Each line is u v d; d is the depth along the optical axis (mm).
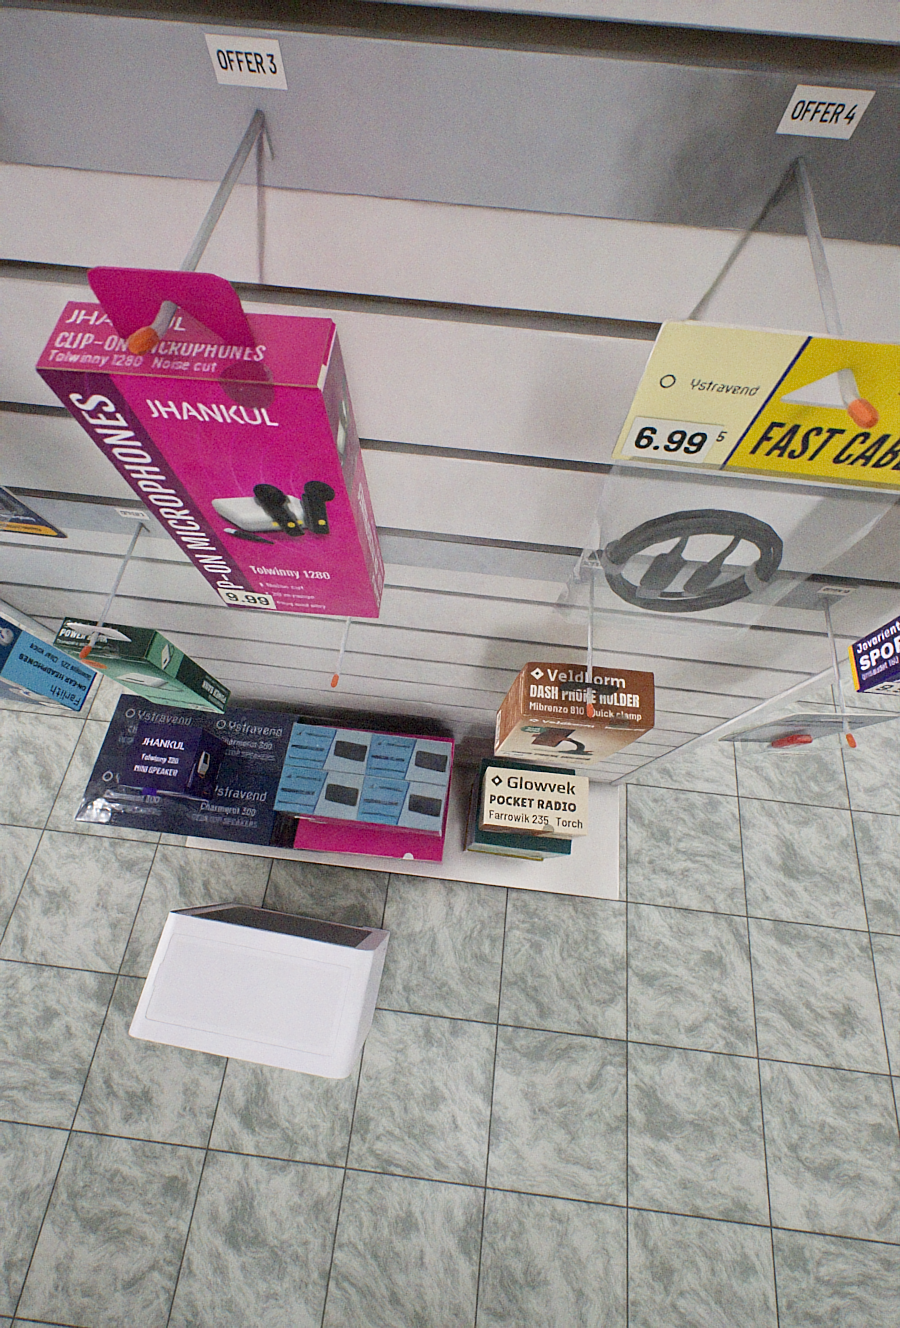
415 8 189
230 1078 1270
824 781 1556
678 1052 1306
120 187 242
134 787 855
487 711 944
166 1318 1118
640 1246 1174
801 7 172
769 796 1537
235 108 209
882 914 1428
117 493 462
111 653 462
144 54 198
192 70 200
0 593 700
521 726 478
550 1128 1247
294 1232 1171
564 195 224
